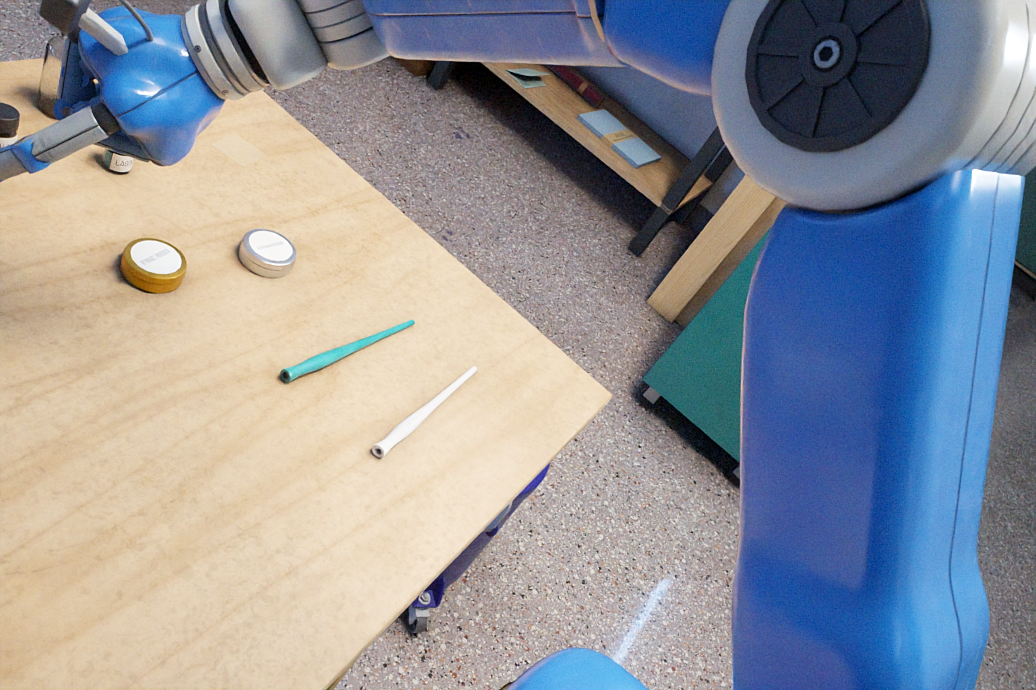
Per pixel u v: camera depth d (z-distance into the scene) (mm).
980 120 253
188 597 570
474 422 818
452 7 433
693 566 2141
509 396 869
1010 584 2794
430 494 731
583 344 2591
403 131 2974
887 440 282
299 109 2753
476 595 1771
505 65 3216
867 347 283
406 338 856
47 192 763
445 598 1730
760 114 292
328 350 777
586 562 1980
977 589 323
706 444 2533
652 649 1893
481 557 1846
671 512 2245
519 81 3168
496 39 427
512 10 405
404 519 699
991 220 286
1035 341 4662
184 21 530
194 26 522
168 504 610
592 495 2147
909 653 286
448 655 1644
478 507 746
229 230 843
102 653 521
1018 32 250
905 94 257
